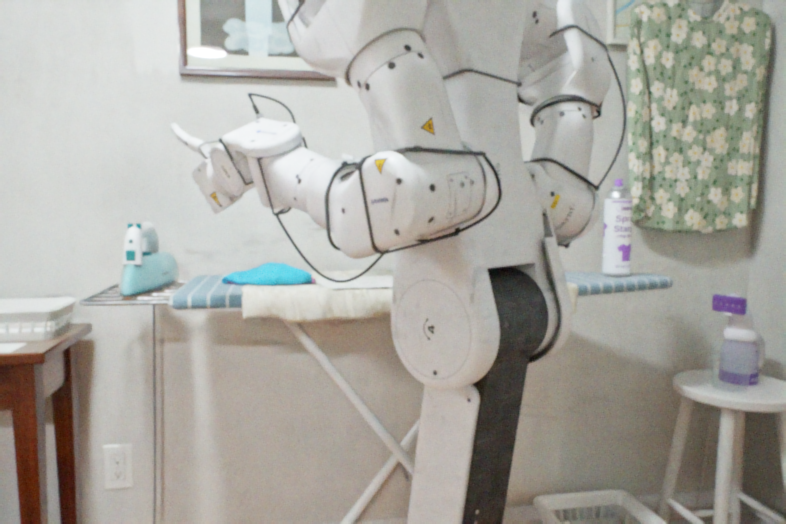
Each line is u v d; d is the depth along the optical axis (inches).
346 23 24.33
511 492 70.95
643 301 71.74
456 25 30.56
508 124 33.10
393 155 23.62
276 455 65.88
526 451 70.83
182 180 61.82
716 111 68.09
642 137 66.66
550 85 37.36
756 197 72.52
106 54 59.62
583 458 72.16
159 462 63.83
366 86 24.43
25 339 52.27
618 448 72.83
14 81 58.45
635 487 73.67
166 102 60.93
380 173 23.80
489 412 32.65
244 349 64.33
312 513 67.11
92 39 59.30
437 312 30.61
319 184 28.67
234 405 64.65
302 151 31.86
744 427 69.34
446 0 30.24
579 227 36.58
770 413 70.88
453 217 25.19
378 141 24.74
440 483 34.03
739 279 73.66
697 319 73.15
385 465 59.30
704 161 68.38
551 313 33.96
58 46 58.84
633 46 65.68
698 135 67.92
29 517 50.34
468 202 25.26
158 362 62.95
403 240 24.26
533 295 33.20
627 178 70.06
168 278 54.89
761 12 68.16
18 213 59.50
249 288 49.96
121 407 62.71
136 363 62.59
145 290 50.23
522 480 71.06
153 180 61.35
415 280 31.52
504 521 70.40
